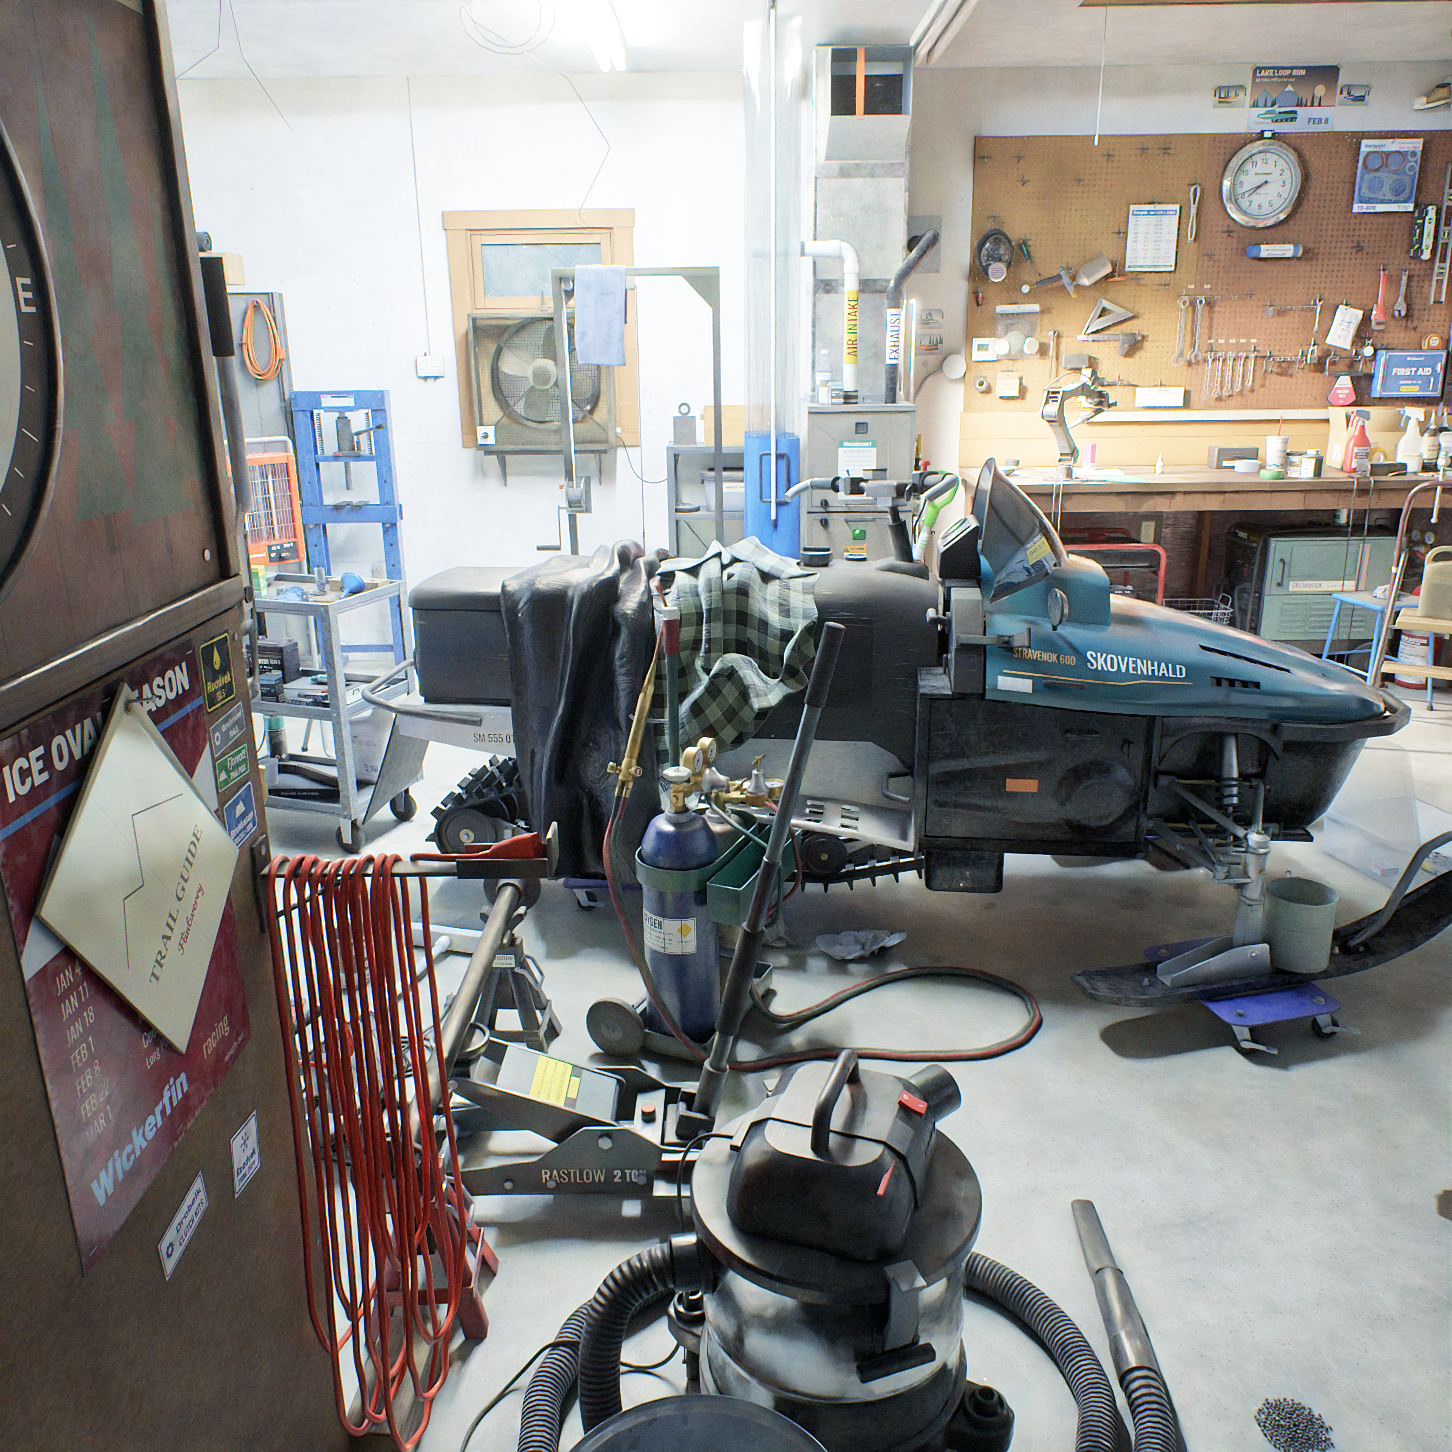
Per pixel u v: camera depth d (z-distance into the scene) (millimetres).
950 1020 2908
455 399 5898
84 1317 1028
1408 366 5709
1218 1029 2856
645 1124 2326
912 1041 2824
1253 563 5632
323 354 5839
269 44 4870
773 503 4429
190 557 1222
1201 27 4790
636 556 3379
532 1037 2728
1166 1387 1888
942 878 3090
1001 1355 1951
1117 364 5806
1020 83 5471
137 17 1124
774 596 3148
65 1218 1001
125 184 1099
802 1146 1605
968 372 5821
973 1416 1686
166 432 1173
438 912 3493
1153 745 3077
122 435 1089
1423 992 3005
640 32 4756
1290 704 2920
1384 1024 2868
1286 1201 2288
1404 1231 2208
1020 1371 1920
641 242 5680
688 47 5010
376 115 5527
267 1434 1420
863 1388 1592
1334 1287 2081
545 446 5748
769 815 3084
